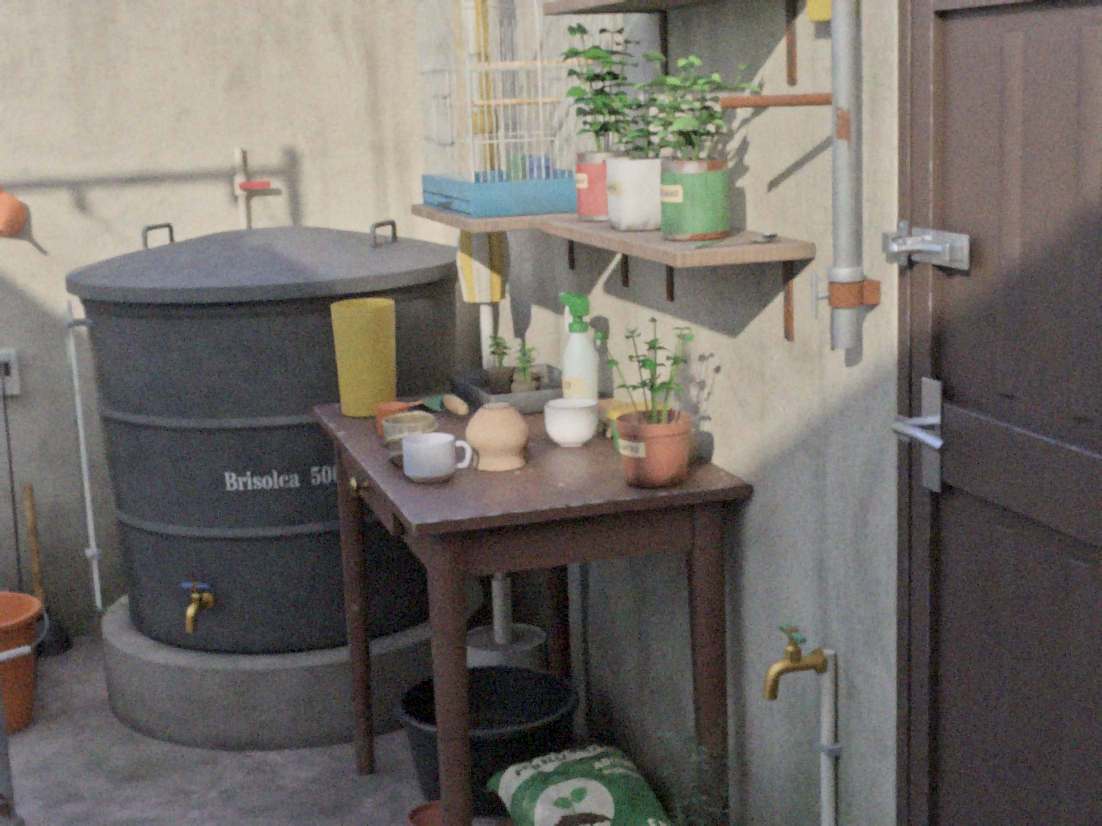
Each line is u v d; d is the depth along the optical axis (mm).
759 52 2405
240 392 3495
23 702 3783
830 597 2349
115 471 3737
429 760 3245
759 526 2576
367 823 3239
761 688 2632
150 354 3526
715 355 2686
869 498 2202
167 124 4273
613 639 3376
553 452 2843
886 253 2041
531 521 2478
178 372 3508
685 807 3043
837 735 2371
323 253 3610
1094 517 1714
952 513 2030
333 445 3566
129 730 3766
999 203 1854
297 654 3643
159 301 3443
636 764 3306
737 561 2679
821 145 2239
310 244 3674
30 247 4227
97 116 4218
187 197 4321
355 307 3277
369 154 4442
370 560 3671
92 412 4349
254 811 3314
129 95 4232
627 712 3331
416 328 3658
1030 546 1866
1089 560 1757
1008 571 1911
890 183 2063
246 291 3412
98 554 3743
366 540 3654
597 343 3290
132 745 3678
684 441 2561
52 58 4161
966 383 1968
